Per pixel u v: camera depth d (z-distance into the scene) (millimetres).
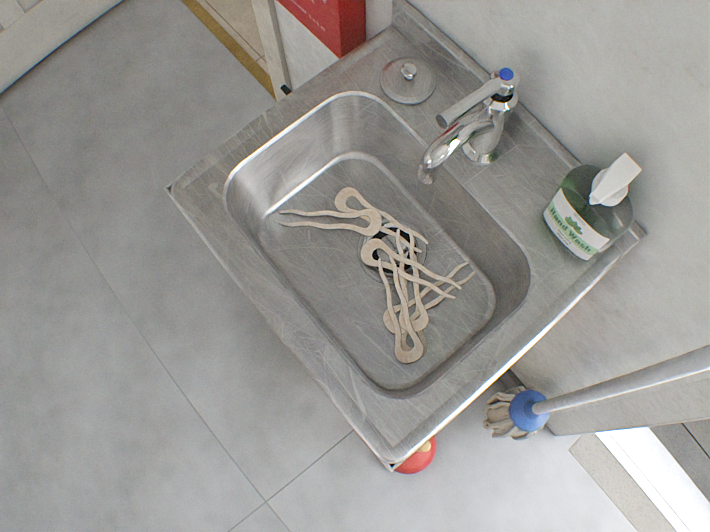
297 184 798
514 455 1413
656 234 587
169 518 1376
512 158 677
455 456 1415
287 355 1491
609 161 579
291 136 705
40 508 1376
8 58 1648
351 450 1423
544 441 1420
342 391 605
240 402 1459
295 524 1373
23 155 1669
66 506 1380
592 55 495
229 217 661
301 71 1195
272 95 1700
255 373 1479
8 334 1511
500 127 609
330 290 762
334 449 1424
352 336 745
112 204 1615
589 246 593
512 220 655
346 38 816
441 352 738
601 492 1379
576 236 598
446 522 1370
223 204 665
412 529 1367
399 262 768
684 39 392
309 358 614
